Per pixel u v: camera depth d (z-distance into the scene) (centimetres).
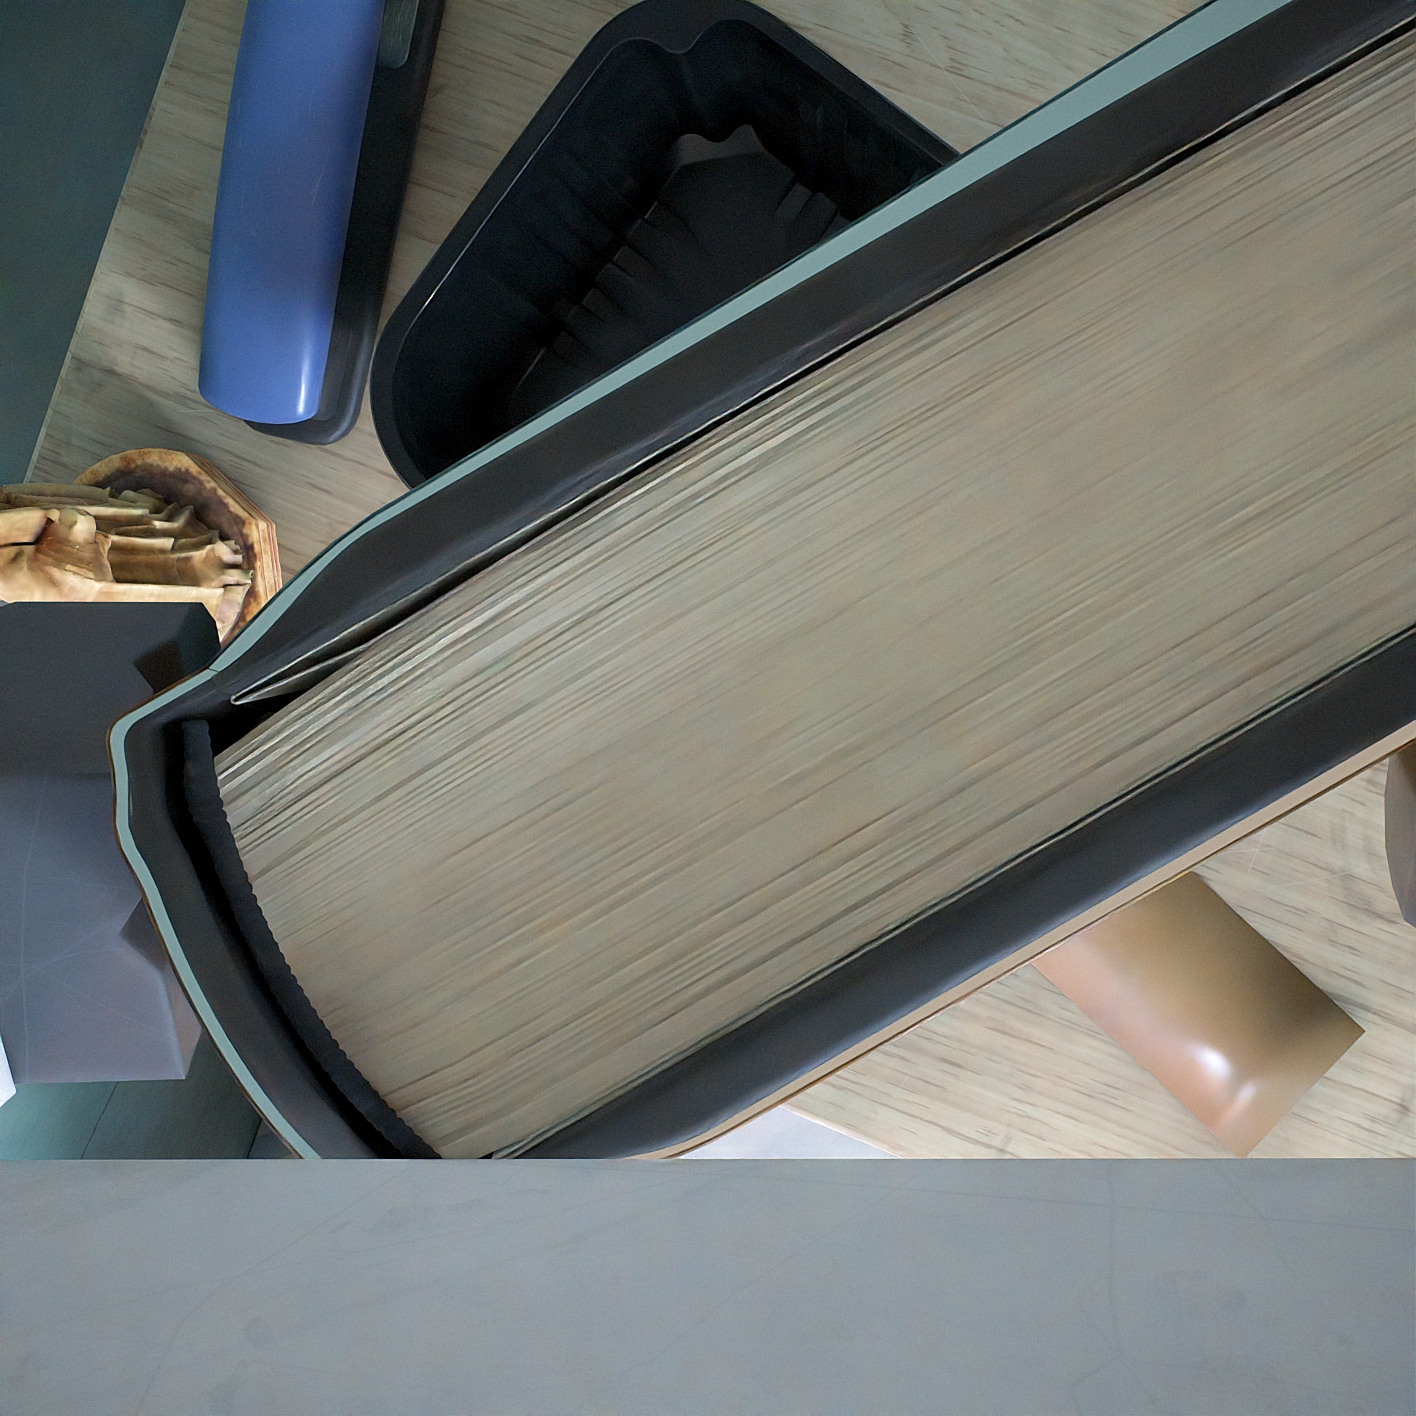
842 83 52.8
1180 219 9.3
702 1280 5.6
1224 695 9.3
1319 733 9.0
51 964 9.9
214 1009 8.8
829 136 56.5
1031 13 59.5
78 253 80.0
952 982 8.9
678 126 59.9
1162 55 9.8
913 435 9.3
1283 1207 5.8
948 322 9.3
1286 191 9.4
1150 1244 5.7
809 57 52.9
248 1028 8.8
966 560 9.3
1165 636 9.3
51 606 10.5
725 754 9.2
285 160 57.1
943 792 9.2
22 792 9.4
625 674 9.2
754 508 9.3
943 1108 60.8
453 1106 9.1
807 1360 5.4
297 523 63.2
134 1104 122.7
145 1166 6.2
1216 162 9.4
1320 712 9.0
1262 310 9.3
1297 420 9.3
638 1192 6.0
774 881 9.2
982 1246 5.7
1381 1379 5.3
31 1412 5.4
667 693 9.2
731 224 60.9
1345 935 59.0
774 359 9.0
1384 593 9.3
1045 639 9.3
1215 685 9.3
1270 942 59.3
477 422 60.5
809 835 9.2
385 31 61.4
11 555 48.3
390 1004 9.1
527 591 9.2
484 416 61.1
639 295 61.3
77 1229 5.9
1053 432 9.3
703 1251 5.8
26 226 75.7
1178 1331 5.4
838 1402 5.3
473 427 60.1
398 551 8.9
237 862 8.9
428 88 62.2
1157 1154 59.9
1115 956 59.9
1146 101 9.0
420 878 9.2
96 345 64.0
